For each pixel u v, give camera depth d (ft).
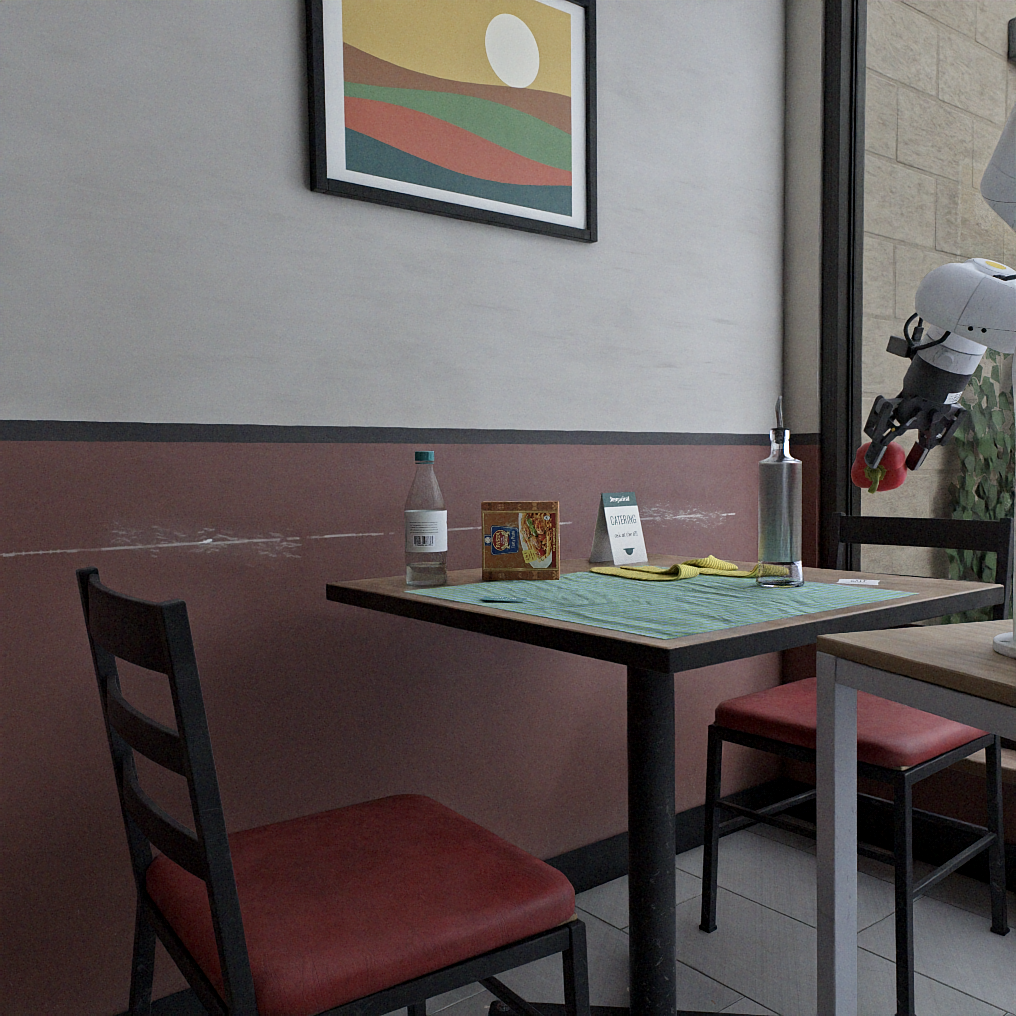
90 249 4.648
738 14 7.621
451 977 3.266
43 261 4.521
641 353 7.062
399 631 5.819
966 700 2.547
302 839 3.944
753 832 7.924
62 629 4.622
